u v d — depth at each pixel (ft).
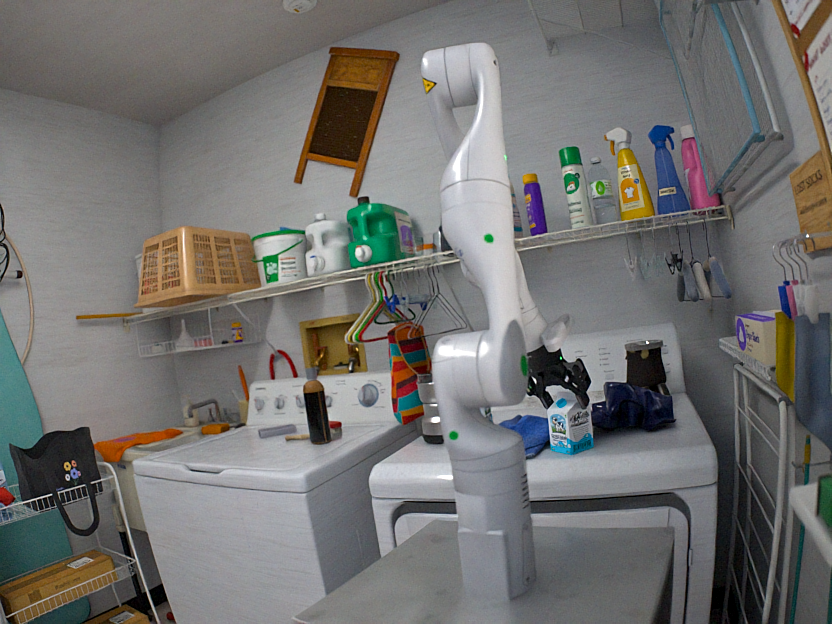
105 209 7.118
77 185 6.613
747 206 3.438
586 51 5.386
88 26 4.734
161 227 8.211
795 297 2.009
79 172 6.648
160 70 6.379
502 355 1.871
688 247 5.065
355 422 5.611
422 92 6.227
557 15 5.488
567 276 5.614
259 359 7.380
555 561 2.122
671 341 4.483
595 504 2.981
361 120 6.553
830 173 1.658
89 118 6.803
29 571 4.539
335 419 5.739
